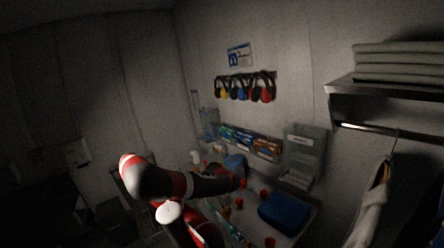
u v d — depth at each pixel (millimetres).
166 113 1947
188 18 1505
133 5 1348
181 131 2118
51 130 1061
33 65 858
